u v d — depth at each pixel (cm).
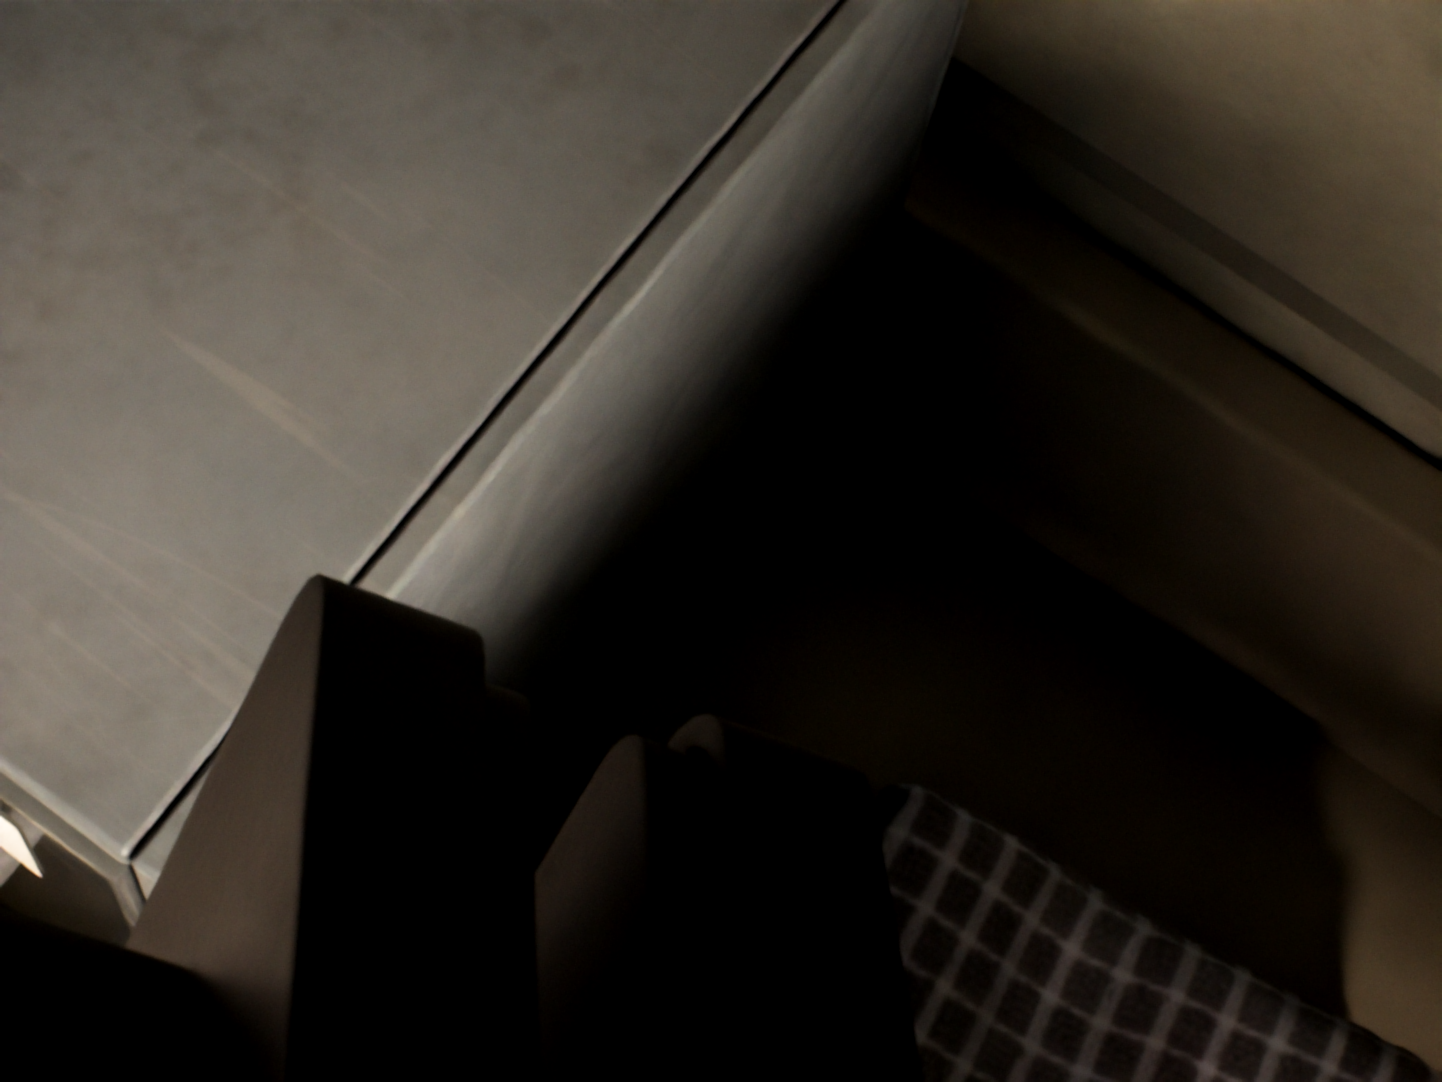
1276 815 60.5
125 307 37.0
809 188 43.3
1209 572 58.2
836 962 7.3
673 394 43.7
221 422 36.4
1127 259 54.7
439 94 38.7
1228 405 52.9
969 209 54.0
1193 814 60.3
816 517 62.1
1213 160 50.1
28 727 34.6
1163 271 54.2
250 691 8.2
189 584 35.5
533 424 36.9
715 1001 7.2
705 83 39.1
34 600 35.2
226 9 38.9
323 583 7.7
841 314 53.3
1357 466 52.7
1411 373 51.9
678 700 60.2
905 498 62.5
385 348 37.1
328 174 38.0
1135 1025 52.2
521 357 37.2
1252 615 58.6
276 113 38.3
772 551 61.7
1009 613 61.7
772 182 40.6
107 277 37.1
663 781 7.9
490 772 7.5
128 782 34.4
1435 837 60.6
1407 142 46.1
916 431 61.4
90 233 37.3
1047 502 60.3
